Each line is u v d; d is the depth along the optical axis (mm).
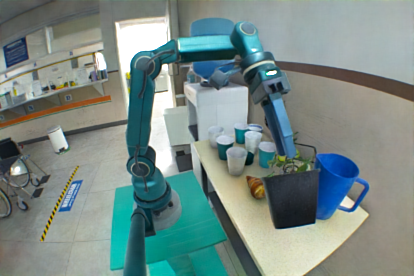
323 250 276
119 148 2226
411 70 184
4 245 575
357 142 372
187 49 275
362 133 353
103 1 2018
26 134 2348
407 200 212
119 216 436
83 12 2269
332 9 336
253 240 340
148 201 385
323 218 350
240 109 941
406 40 173
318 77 475
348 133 401
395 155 256
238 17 855
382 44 237
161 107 4091
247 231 366
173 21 2606
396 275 178
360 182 279
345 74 373
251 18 743
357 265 326
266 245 323
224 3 963
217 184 537
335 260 428
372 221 310
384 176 287
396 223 231
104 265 757
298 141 632
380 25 222
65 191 1351
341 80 392
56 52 2373
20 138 2306
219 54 304
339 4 306
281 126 235
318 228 335
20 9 1478
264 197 467
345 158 348
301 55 521
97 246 878
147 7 2342
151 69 267
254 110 933
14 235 706
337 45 369
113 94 2814
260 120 891
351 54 334
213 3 1128
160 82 5826
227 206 448
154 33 5302
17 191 1194
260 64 239
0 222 744
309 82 519
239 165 544
